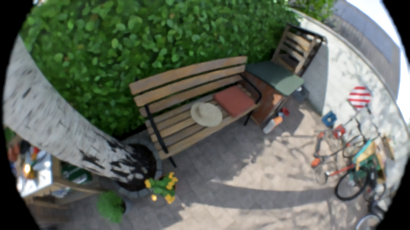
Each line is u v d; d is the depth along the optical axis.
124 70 0.756
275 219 0.864
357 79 1.076
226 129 1.589
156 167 1.128
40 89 0.123
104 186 0.845
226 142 1.468
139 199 0.885
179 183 1.086
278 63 1.804
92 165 0.423
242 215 0.918
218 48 1.216
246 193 1.084
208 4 0.760
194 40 0.950
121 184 0.909
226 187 1.117
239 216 0.910
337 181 1.095
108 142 0.581
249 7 0.956
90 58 0.510
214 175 1.192
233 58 1.146
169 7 0.634
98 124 0.939
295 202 0.981
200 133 1.012
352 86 1.233
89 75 0.594
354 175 0.774
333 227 0.540
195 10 0.721
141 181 0.974
